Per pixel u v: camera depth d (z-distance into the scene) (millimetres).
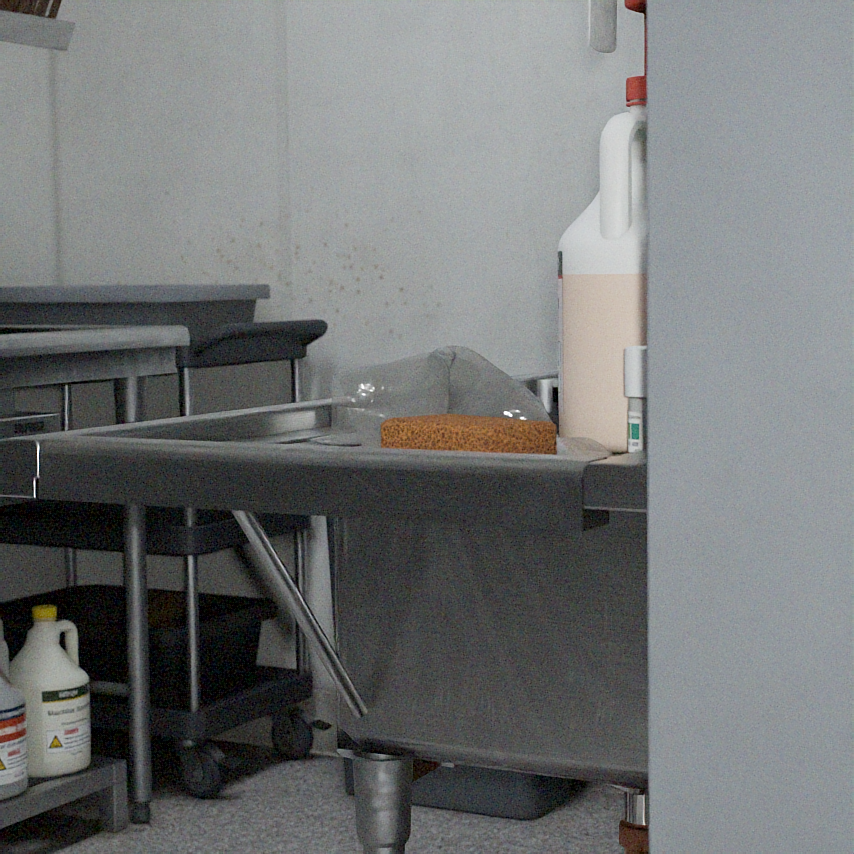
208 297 3778
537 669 1715
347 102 3949
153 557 4286
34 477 1438
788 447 1042
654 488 1082
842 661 1037
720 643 1070
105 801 3540
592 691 1691
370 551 1791
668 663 1086
